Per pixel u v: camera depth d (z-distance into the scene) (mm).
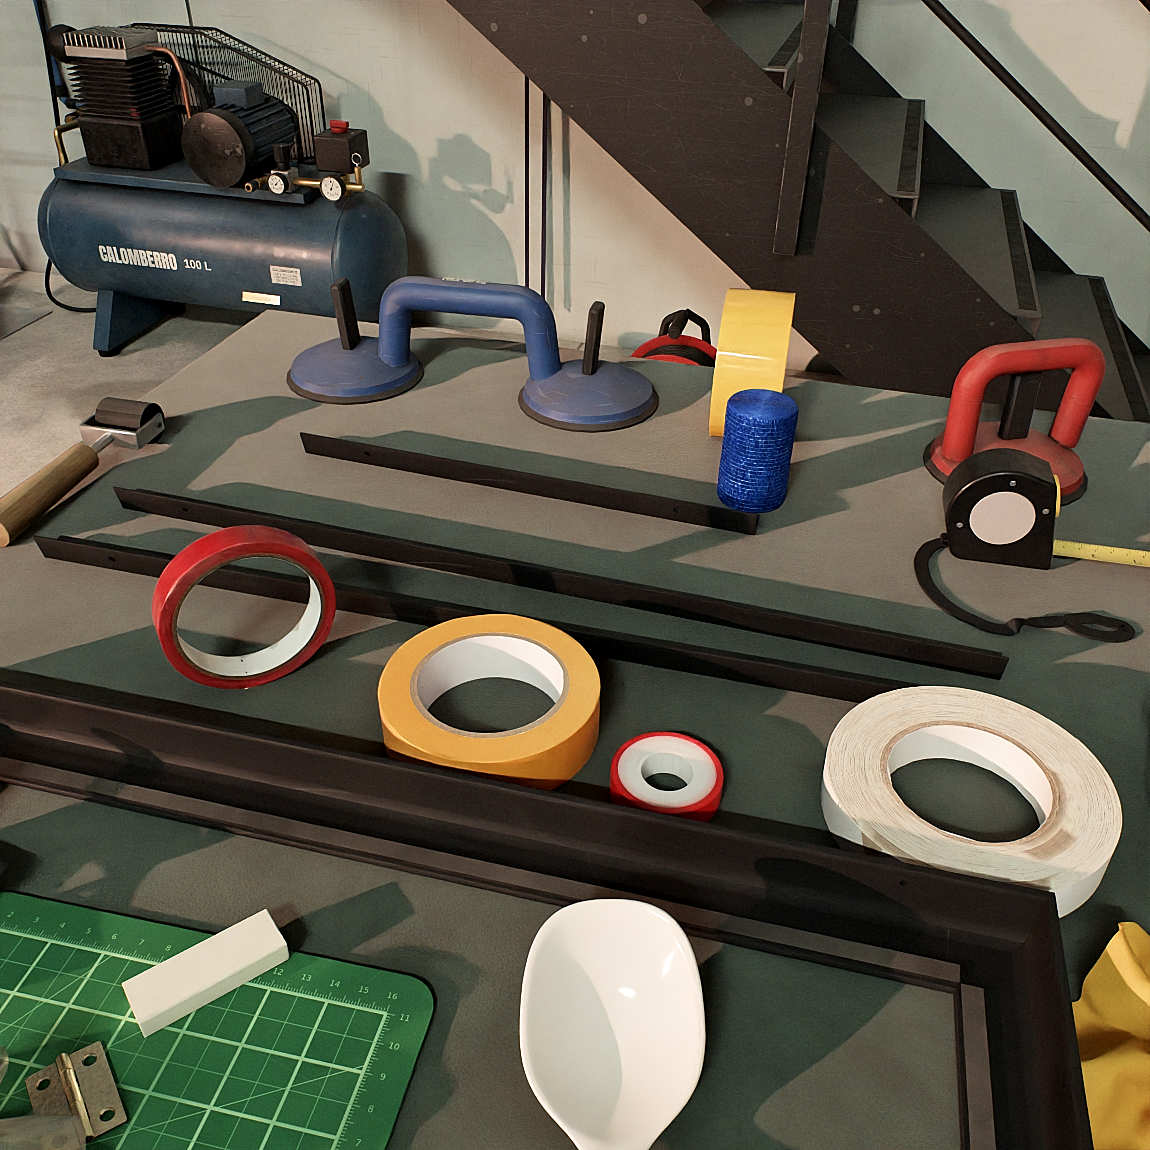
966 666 595
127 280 2850
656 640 612
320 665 599
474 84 2767
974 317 1865
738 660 577
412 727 516
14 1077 398
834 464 797
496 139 2833
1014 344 730
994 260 2078
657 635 625
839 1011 427
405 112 2862
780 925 455
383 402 873
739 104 1776
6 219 3441
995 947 448
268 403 869
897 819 478
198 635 620
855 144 2080
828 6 1623
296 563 553
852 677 588
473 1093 397
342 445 781
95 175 2734
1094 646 621
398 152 2932
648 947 413
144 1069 401
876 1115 392
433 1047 412
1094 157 2458
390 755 535
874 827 474
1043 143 2471
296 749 499
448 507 740
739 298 767
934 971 436
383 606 626
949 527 680
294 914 462
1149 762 544
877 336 1933
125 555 657
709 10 2291
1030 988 429
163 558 650
